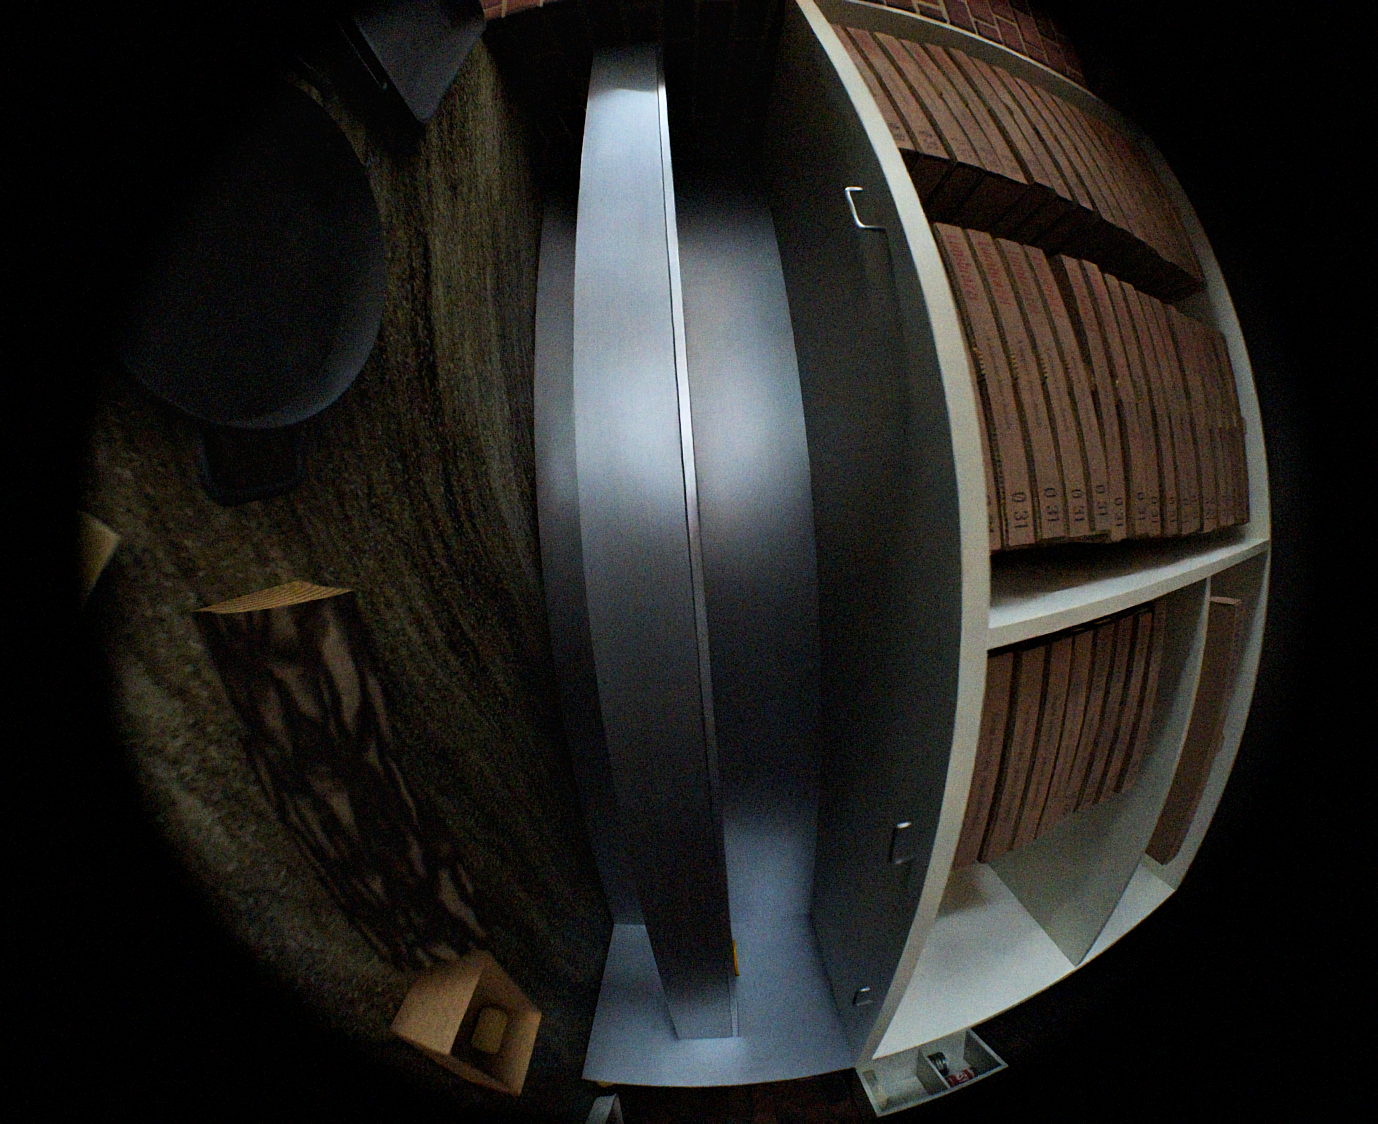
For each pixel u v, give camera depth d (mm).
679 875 364
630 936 634
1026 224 368
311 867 134
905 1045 281
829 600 594
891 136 250
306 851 133
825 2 254
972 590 258
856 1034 307
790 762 660
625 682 360
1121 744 308
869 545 432
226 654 117
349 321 218
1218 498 287
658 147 349
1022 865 532
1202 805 301
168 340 79
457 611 398
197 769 85
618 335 354
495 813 387
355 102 148
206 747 96
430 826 192
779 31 349
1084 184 267
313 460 209
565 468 652
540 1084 200
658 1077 290
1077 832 417
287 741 133
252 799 114
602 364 355
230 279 109
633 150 349
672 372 355
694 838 363
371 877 148
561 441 651
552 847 509
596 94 347
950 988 366
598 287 353
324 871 136
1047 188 275
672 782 362
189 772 80
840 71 248
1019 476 286
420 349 336
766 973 517
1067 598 286
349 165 154
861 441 427
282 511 181
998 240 296
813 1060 302
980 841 315
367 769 163
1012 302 293
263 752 125
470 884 207
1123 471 289
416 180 269
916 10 244
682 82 499
